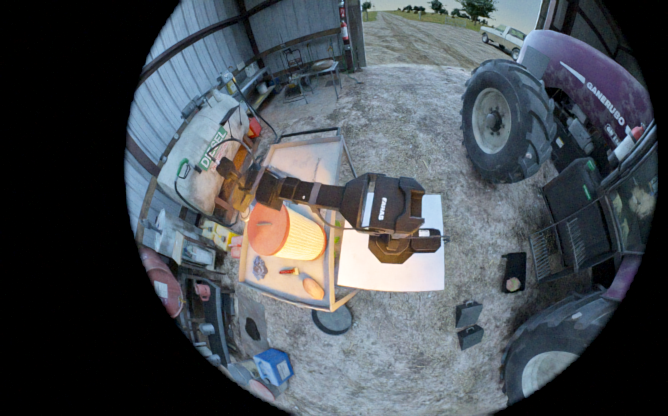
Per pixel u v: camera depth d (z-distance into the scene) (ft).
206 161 3.160
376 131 7.092
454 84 10.055
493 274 3.583
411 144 6.630
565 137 3.095
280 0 5.116
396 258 1.833
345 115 7.871
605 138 1.321
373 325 2.924
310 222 1.833
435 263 1.797
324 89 9.810
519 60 4.088
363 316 3.089
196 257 1.924
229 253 3.553
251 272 1.560
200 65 3.222
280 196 0.797
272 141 7.026
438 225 2.102
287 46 8.113
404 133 7.008
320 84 10.388
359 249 1.925
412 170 5.897
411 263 1.814
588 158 1.997
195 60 2.647
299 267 1.768
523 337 1.303
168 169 1.538
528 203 4.866
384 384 1.490
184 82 2.435
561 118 3.386
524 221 4.468
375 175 0.894
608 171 1.465
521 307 2.631
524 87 2.491
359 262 1.821
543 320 1.159
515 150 3.126
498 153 3.973
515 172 3.347
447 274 3.789
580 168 1.900
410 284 1.648
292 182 0.854
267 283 1.520
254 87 8.590
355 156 6.302
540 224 4.280
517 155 3.092
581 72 1.588
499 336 2.181
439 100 8.647
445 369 1.766
